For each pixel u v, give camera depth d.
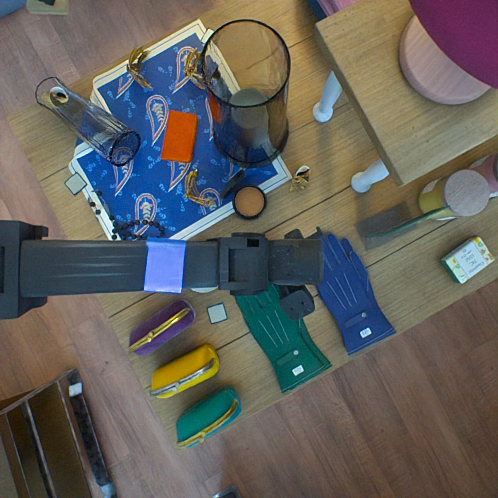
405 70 0.417
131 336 0.593
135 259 0.319
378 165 0.531
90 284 0.301
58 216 0.667
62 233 1.444
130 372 1.426
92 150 0.671
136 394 1.423
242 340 0.661
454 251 0.656
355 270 0.656
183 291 0.664
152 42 0.680
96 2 1.480
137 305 0.662
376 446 1.422
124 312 0.662
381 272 0.667
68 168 0.671
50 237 1.444
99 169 0.670
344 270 0.655
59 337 1.430
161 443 1.417
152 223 0.658
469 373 1.434
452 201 0.566
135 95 0.676
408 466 1.420
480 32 0.270
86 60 1.471
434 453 1.422
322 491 1.414
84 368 1.426
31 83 1.466
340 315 0.650
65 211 0.668
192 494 1.411
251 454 1.418
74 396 1.392
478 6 0.263
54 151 0.672
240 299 0.656
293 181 0.651
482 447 1.424
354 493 1.415
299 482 1.415
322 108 0.634
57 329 1.431
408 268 0.668
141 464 1.414
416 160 0.422
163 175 0.671
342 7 0.575
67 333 1.430
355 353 0.661
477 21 0.267
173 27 1.478
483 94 0.426
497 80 0.284
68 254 0.294
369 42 0.427
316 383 1.429
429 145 0.423
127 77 0.677
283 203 0.671
